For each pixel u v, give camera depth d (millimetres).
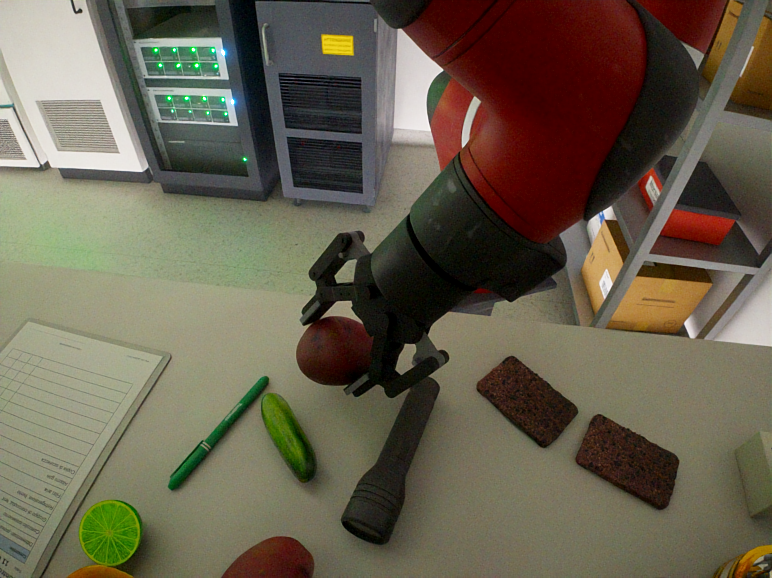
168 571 333
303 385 469
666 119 200
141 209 2148
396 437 396
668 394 473
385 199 2271
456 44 189
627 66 187
